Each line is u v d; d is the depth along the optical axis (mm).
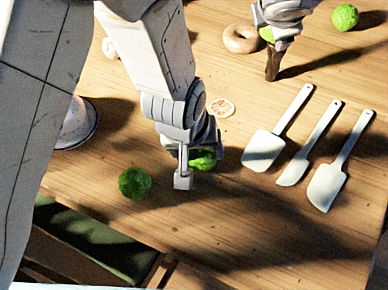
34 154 262
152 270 997
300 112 834
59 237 1001
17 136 240
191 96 469
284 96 858
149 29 324
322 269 658
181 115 471
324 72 893
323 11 1005
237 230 697
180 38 391
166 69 386
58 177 761
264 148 772
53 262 496
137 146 795
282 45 619
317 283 646
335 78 883
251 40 920
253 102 851
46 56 232
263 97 858
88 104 832
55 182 755
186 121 481
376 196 727
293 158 759
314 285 644
